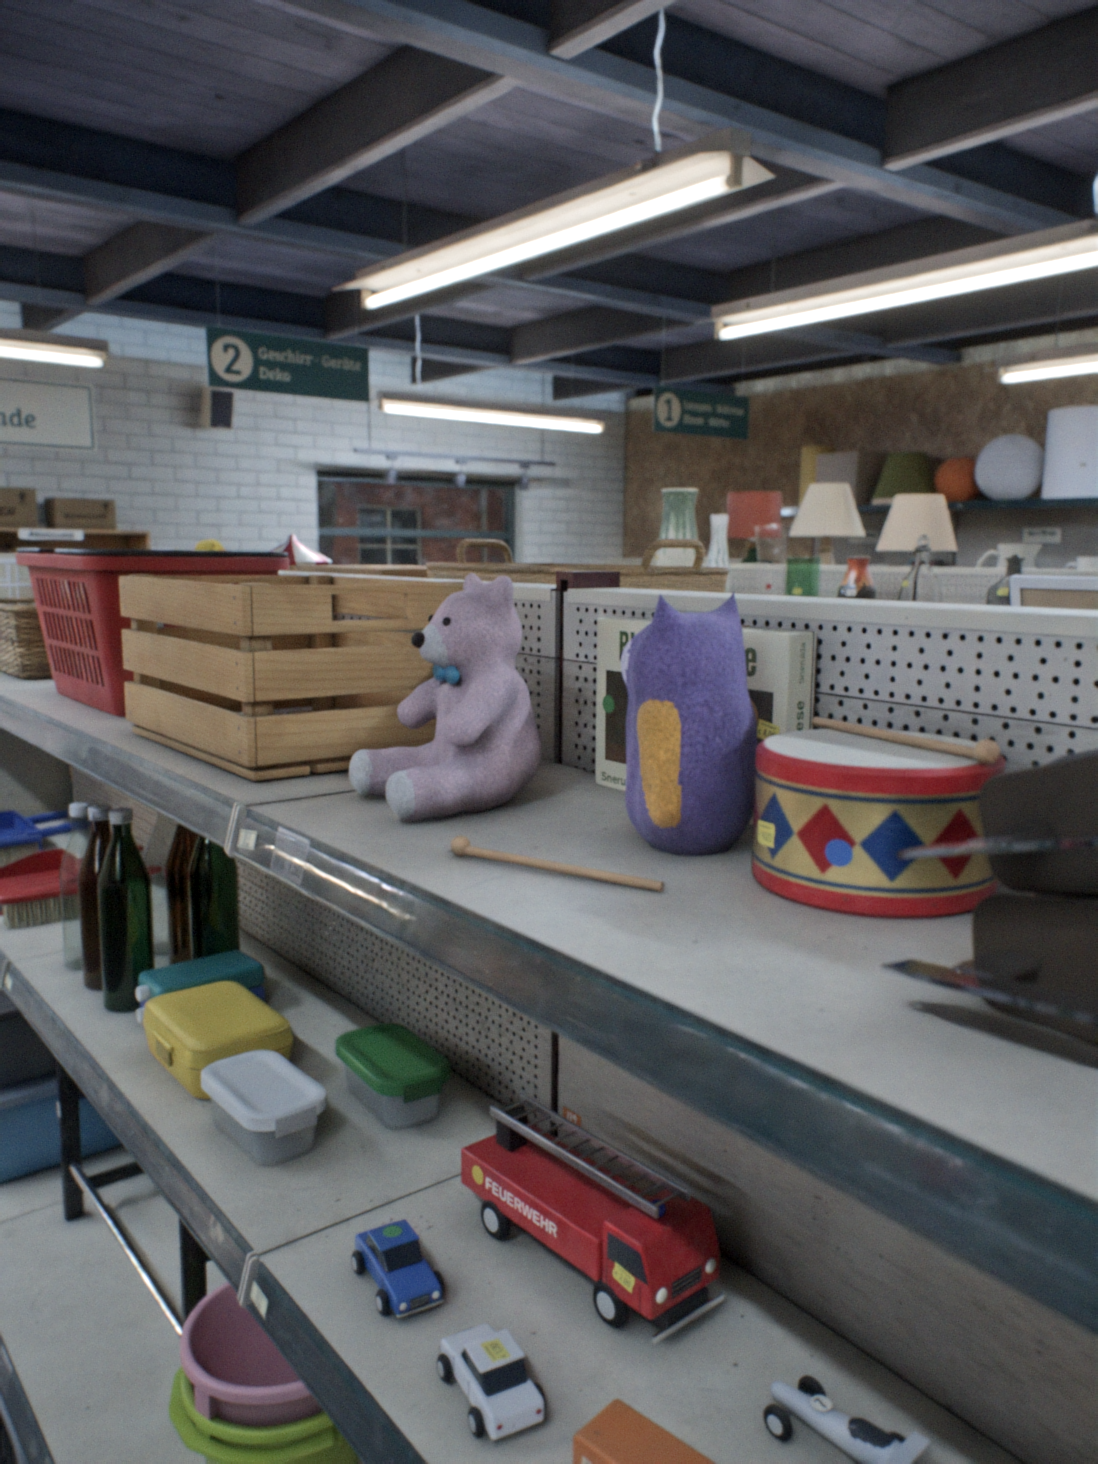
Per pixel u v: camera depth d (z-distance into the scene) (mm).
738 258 4962
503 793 1031
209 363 3888
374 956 1669
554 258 4326
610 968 656
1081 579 964
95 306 5139
